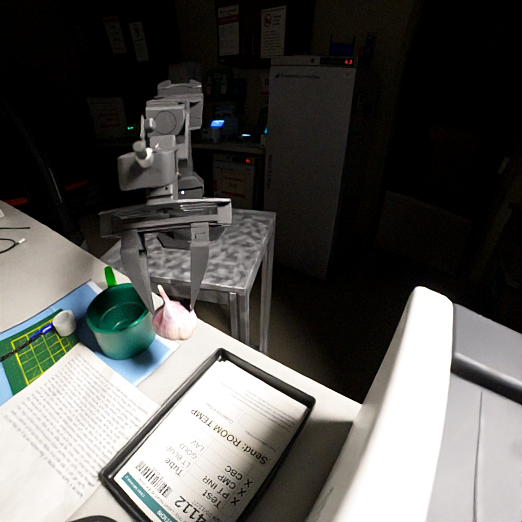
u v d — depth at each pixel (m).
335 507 0.096
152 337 0.416
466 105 3.567
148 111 0.240
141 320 0.372
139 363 0.388
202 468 0.281
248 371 0.392
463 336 0.168
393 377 0.142
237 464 0.290
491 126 2.960
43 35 2.404
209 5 2.001
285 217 2.028
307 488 0.277
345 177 1.705
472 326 0.177
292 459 0.304
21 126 1.550
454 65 3.393
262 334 1.329
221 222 0.286
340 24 1.632
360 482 0.099
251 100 2.325
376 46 1.597
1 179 2.000
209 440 0.309
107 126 2.784
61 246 0.666
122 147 2.637
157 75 2.373
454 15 3.182
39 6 2.361
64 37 2.508
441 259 1.823
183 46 2.311
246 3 1.559
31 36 2.354
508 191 1.621
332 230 1.882
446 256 1.790
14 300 0.473
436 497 0.107
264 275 1.127
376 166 2.114
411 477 0.098
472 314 0.188
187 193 0.737
